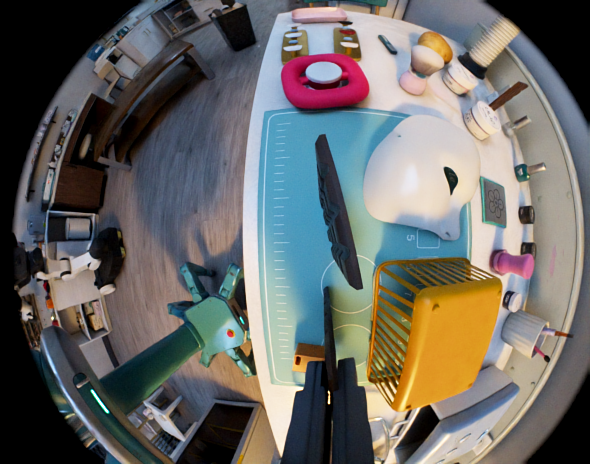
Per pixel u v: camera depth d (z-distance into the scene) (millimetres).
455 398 149
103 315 1019
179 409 1136
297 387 205
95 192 869
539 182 133
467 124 165
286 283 195
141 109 795
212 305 724
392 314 192
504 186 172
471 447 96
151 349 450
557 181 85
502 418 108
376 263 189
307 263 193
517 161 165
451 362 109
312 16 161
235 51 885
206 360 779
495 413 90
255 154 190
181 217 985
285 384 204
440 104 171
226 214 968
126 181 1003
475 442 95
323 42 172
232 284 741
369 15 155
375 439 209
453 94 167
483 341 106
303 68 158
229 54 889
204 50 888
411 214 159
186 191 974
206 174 961
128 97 513
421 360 110
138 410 944
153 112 792
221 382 1049
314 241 191
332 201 71
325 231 190
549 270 125
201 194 969
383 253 188
